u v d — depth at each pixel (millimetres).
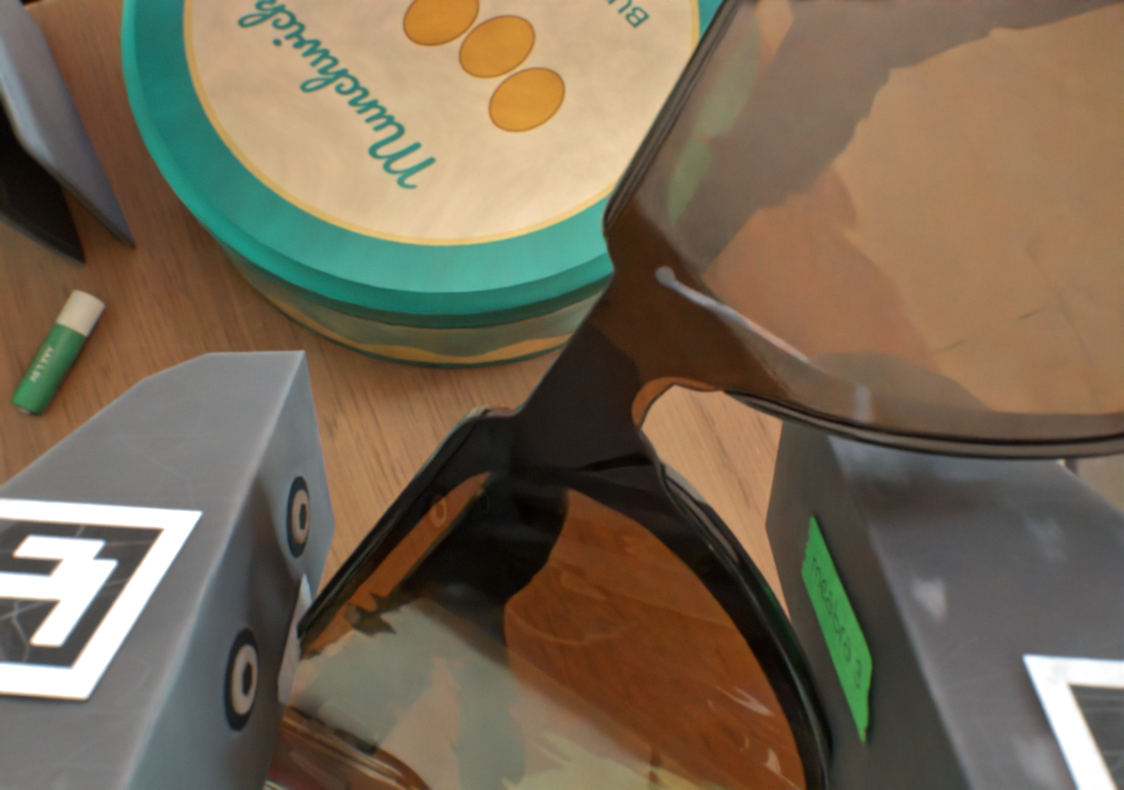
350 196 270
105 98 344
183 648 66
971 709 63
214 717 73
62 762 59
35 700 63
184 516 77
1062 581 73
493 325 284
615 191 77
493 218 270
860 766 79
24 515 77
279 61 279
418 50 282
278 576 90
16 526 76
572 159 277
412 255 266
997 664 66
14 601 70
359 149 273
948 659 67
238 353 99
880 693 74
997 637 68
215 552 74
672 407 328
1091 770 59
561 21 288
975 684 65
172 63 277
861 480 83
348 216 268
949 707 63
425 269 265
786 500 104
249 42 280
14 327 321
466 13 287
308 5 284
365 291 264
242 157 271
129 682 64
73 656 65
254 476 82
